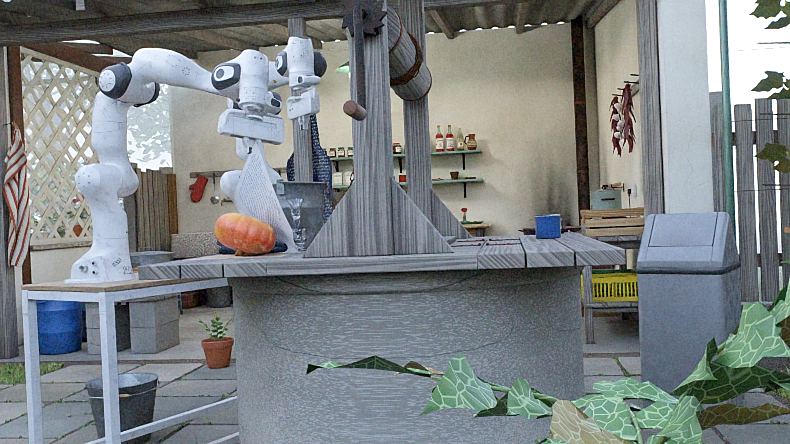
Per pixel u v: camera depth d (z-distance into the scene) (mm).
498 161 7911
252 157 2219
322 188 2654
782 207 4341
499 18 7297
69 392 4102
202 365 4729
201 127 8396
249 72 2233
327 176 5084
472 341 1898
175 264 1905
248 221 2102
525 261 1886
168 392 3996
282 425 2006
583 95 7602
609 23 6615
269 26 6324
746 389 523
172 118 8445
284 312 1985
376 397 1885
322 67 2670
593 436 493
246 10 4985
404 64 2231
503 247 2045
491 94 7908
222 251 2343
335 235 1923
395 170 8077
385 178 1875
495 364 1920
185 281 2482
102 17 5139
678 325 3121
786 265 4343
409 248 1895
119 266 2459
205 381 4234
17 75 6002
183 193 8443
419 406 1878
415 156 2868
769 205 4351
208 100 8378
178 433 3200
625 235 4884
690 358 3098
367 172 1882
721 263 3026
